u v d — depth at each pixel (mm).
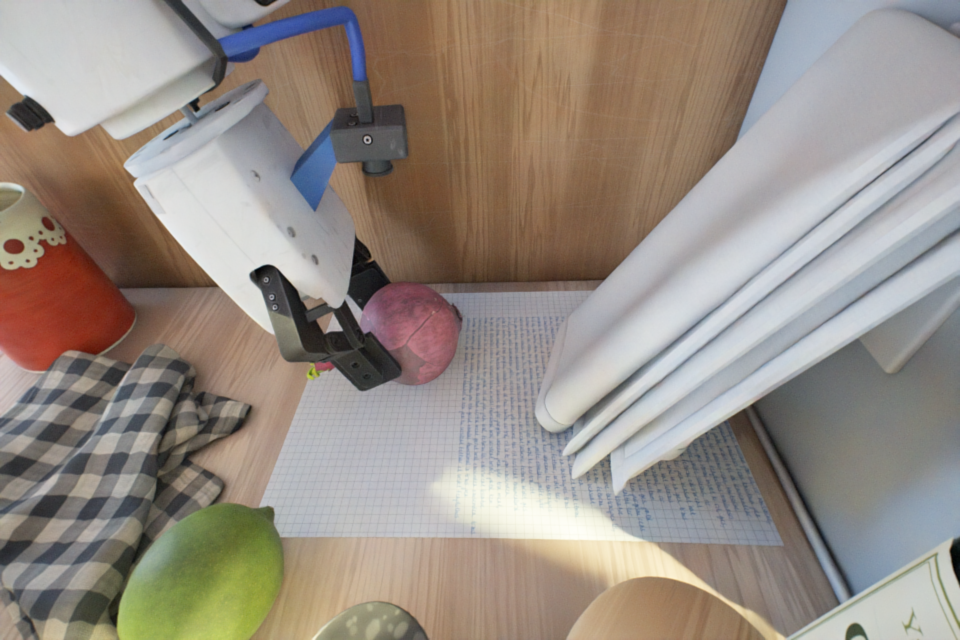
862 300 146
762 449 289
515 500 272
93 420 327
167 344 384
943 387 182
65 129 190
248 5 202
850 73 181
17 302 328
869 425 217
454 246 398
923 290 133
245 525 219
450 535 260
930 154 129
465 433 307
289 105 322
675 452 250
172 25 177
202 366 364
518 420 312
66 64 168
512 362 350
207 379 354
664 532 256
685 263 210
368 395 334
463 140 334
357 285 338
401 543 259
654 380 221
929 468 188
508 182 355
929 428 188
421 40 292
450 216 378
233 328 394
